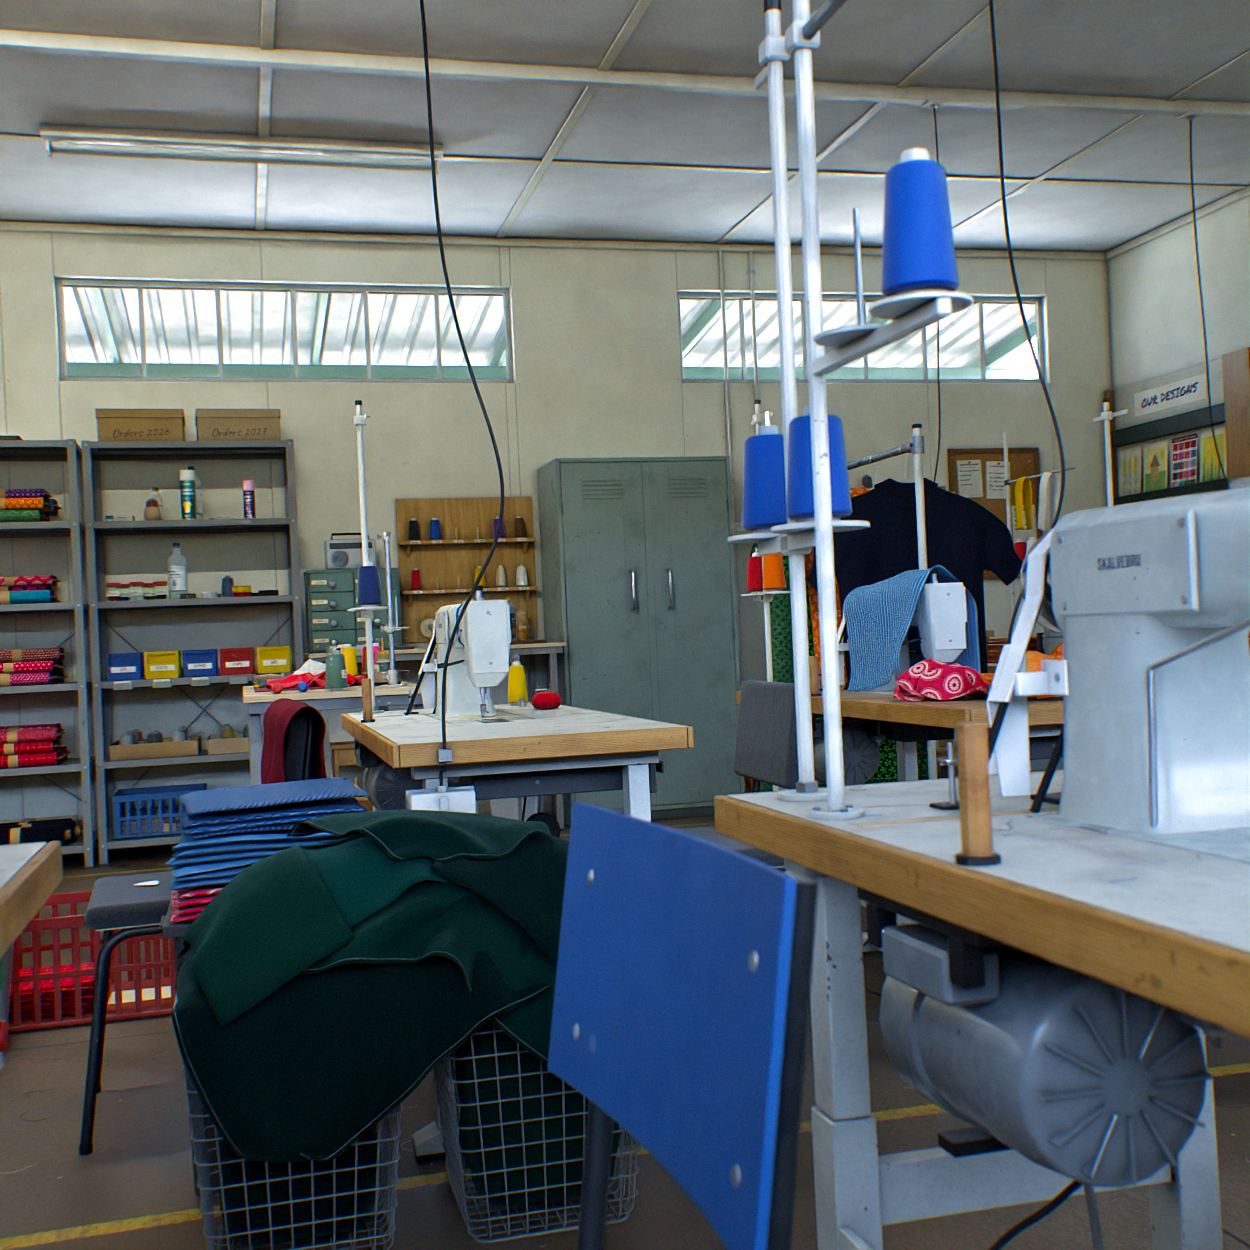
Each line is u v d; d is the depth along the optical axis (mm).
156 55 4932
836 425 1395
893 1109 2760
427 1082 3059
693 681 7218
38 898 1245
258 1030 2072
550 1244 2220
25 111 5522
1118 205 7439
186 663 6645
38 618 6878
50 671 6475
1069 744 1251
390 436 7317
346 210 6907
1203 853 1043
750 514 1520
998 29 5152
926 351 8149
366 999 2125
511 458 7475
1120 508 1201
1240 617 1075
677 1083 870
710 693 7240
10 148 5910
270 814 2511
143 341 7073
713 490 7263
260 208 6793
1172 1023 1021
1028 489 5132
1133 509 1180
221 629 7090
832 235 7731
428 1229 2299
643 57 5241
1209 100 5983
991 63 5460
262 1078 2059
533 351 7515
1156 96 5902
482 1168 2255
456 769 2626
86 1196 2517
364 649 5236
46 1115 2972
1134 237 8089
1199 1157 1517
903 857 1092
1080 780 1235
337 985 2124
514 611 7277
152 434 6656
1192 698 1162
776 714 3217
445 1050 2142
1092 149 6497
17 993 3630
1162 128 6295
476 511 7409
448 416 7395
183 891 2522
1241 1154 2472
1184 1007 772
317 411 7227
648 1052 923
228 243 7132
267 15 4750
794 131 6090
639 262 7671
